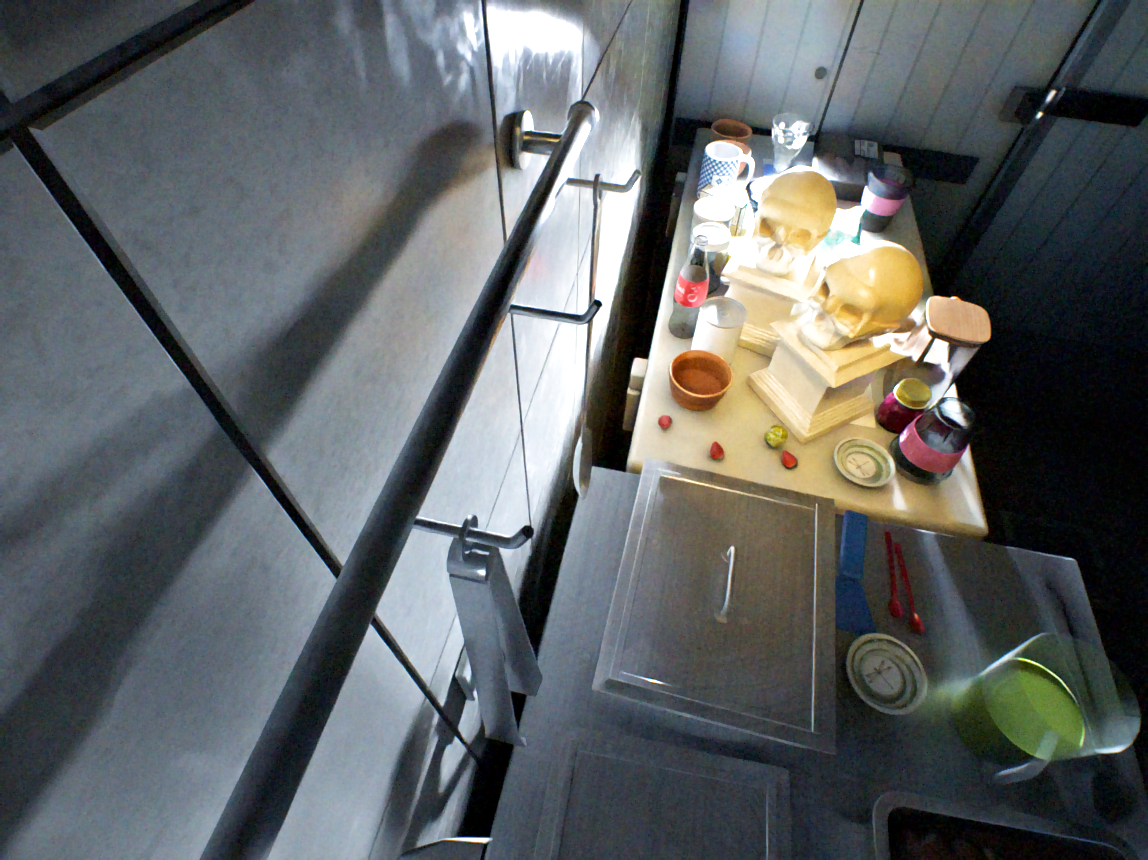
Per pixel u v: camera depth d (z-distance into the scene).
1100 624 1.691
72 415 0.123
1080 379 2.015
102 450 0.131
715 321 1.005
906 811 0.595
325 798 0.282
